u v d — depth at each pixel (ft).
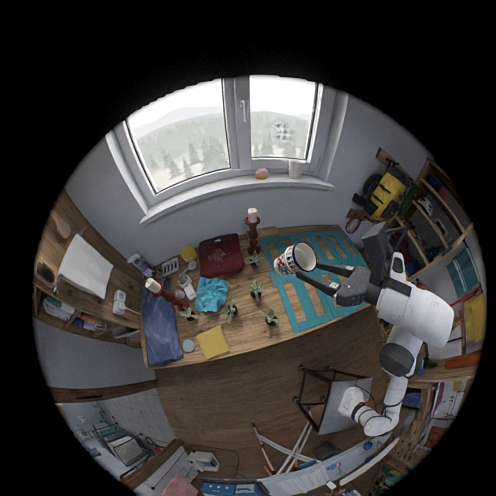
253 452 3.072
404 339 0.495
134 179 0.749
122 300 1.542
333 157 1.062
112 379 1.842
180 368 4.281
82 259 0.553
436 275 1.742
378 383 3.853
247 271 2.302
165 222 1.659
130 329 2.642
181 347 1.873
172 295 1.673
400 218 2.159
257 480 0.937
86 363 1.064
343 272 0.916
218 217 2.035
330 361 4.397
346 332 4.745
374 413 1.047
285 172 1.605
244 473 2.458
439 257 1.062
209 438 3.266
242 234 2.611
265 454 2.796
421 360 0.695
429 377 1.386
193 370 4.288
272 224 2.565
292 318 2.023
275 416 3.741
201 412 3.712
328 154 1.091
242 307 2.094
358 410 1.429
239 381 4.216
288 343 4.664
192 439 3.149
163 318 1.959
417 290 0.366
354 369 4.218
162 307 2.022
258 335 1.957
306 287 2.208
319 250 2.469
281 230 2.653
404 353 0.458
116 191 0.605
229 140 0.857
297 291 2.167
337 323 4.876
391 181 0.824
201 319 2.028
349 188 1.703
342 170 1.296
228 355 1.858
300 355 4.514
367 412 1.212
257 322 2.019
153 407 3.512
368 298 0.648
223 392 4.057
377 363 4.198
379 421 0.781
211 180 1.479
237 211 2.037
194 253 2.307
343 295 0.689
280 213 2.310
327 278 2.272
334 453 2.399
